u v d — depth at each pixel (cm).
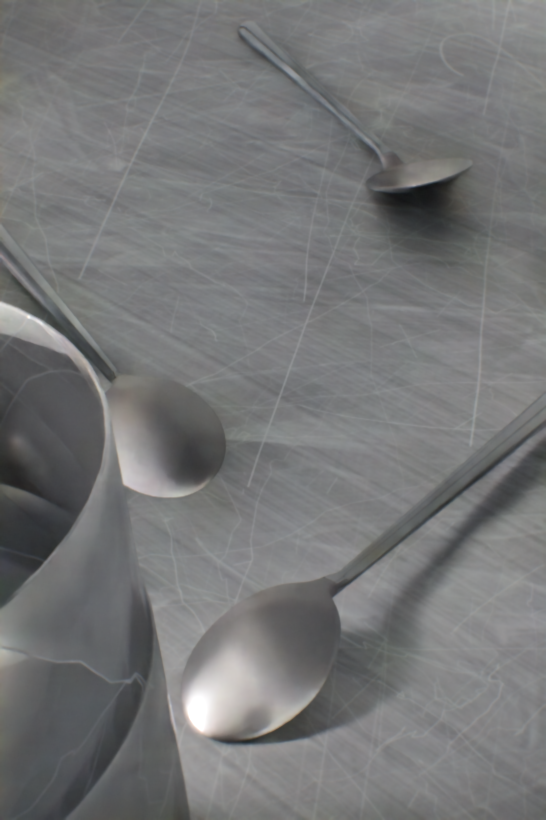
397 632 53.5
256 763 49.8
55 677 33.6
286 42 89.1
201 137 81.7
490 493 58.4
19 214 77.6
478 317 66.9
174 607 55.6
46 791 34.2
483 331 66.1
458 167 74.5
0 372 41.8
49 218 77.0
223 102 84.4
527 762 48.7
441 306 67.8
